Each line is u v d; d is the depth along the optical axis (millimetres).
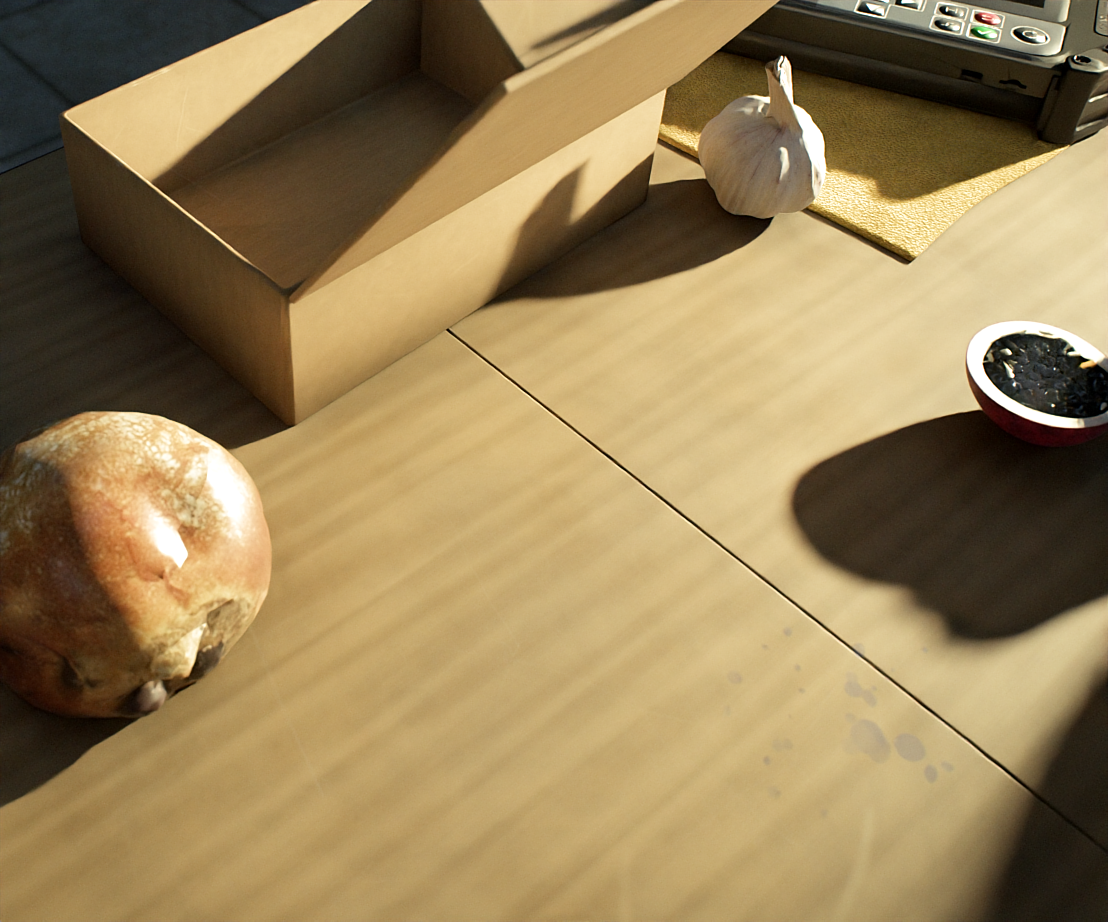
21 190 591
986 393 439
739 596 412
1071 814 353
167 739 380
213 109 571
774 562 422
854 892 340
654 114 534
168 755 376
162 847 355
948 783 362
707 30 418
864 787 362
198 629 376
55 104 2301
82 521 368
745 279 529
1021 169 578
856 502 439
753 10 446
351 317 462
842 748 371
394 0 614
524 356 499
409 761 373
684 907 338
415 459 461
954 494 441
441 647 401
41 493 376
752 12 450
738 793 362
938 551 423
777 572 419
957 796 359
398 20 623
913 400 475
